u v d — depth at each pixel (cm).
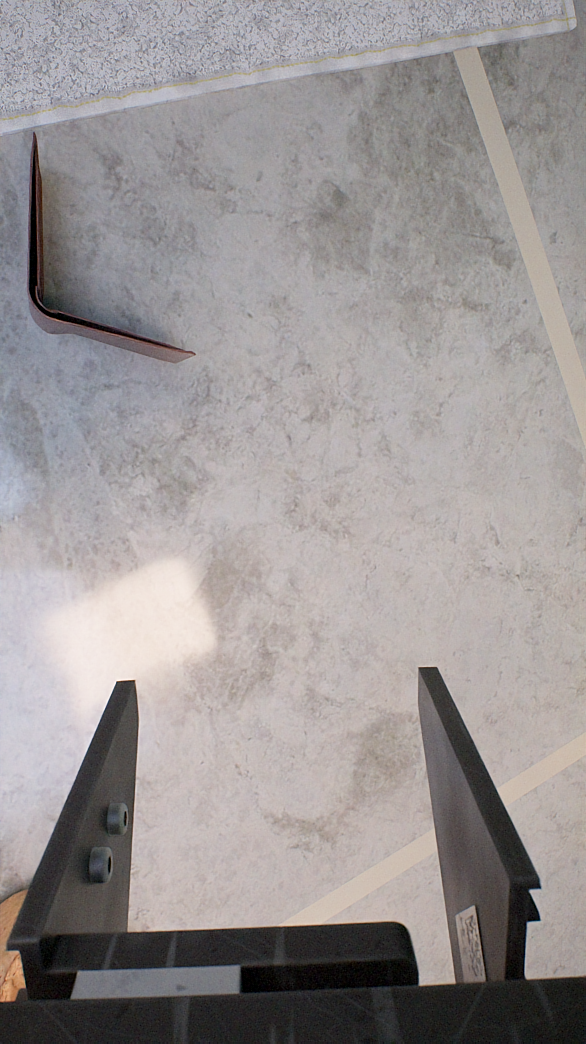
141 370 42.0
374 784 49.6
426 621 49.1
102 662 43.5
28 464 40.9
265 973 10.5
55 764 43.5
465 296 46.9
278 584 45.9
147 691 44.4
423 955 52.5
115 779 15.5
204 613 44.8
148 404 42.3
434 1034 8.9
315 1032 9.0
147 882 46.0
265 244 43.0
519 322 48.2
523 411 49.1
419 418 47.1
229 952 10.7
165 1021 9.3
